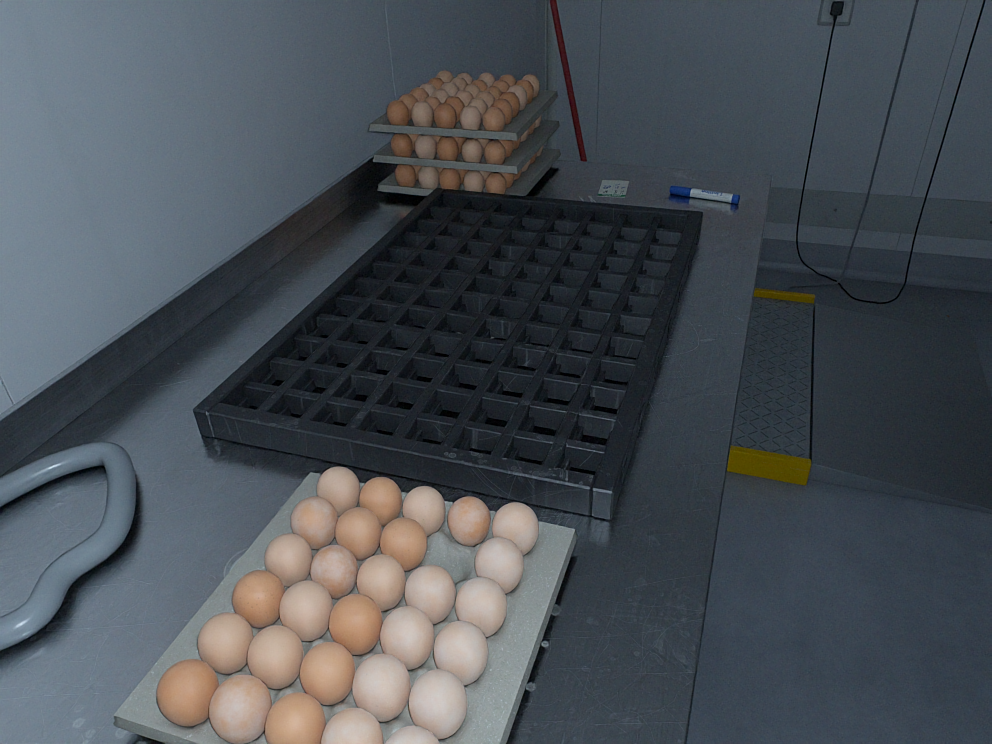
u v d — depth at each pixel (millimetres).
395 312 1121
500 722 595
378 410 925
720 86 2813
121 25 1065
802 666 1619
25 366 1003
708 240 1357
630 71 2885
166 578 763
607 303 1152
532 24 2723
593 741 609
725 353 1057
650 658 668
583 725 620
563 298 1172
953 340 2604
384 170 1667
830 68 2671
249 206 1381
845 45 2621
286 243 1363
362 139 1722
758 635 1684
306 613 652
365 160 1595
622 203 1511
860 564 1837
